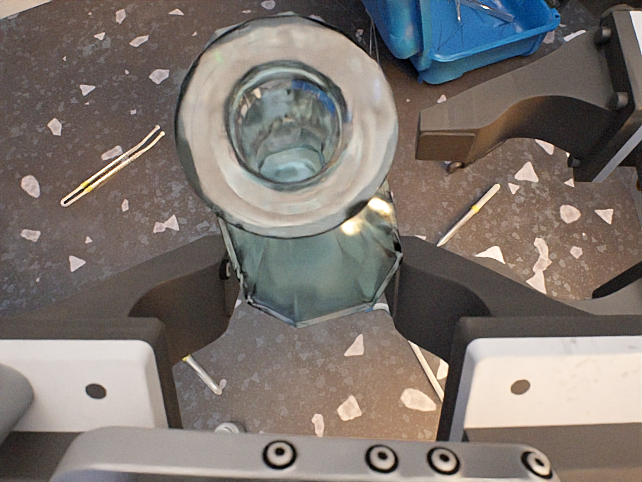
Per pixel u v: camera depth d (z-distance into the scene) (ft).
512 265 1.750
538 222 1.821
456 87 2.056
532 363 0.197
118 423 0.203
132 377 0.192
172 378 0.231
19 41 2.078
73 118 1.929
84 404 0.198
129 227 1.755
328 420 1.525
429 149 0.528
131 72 2.028
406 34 1.647
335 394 1.557
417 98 2.025
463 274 0.349
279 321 1.642
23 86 1.984
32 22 2.123
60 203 1.782
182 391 1.543
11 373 0.186
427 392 1.569
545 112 0.519
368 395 1.559
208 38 2.114
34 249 1.709
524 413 0.210
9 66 2.023
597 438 0.207
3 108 1.938
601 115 0.485
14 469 0.185
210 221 1.775
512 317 0.224
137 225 1.759
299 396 1.550
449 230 1.773
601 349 0.200
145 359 0.194
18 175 1.821
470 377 0.203
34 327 0.207
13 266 1.682
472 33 2.148
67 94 1.974
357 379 1.577
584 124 0.509
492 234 1.795
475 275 0.348
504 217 1.824
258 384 1.560
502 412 0.209
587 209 1.851
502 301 0.306
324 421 1.524
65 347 0.194
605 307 0.400
